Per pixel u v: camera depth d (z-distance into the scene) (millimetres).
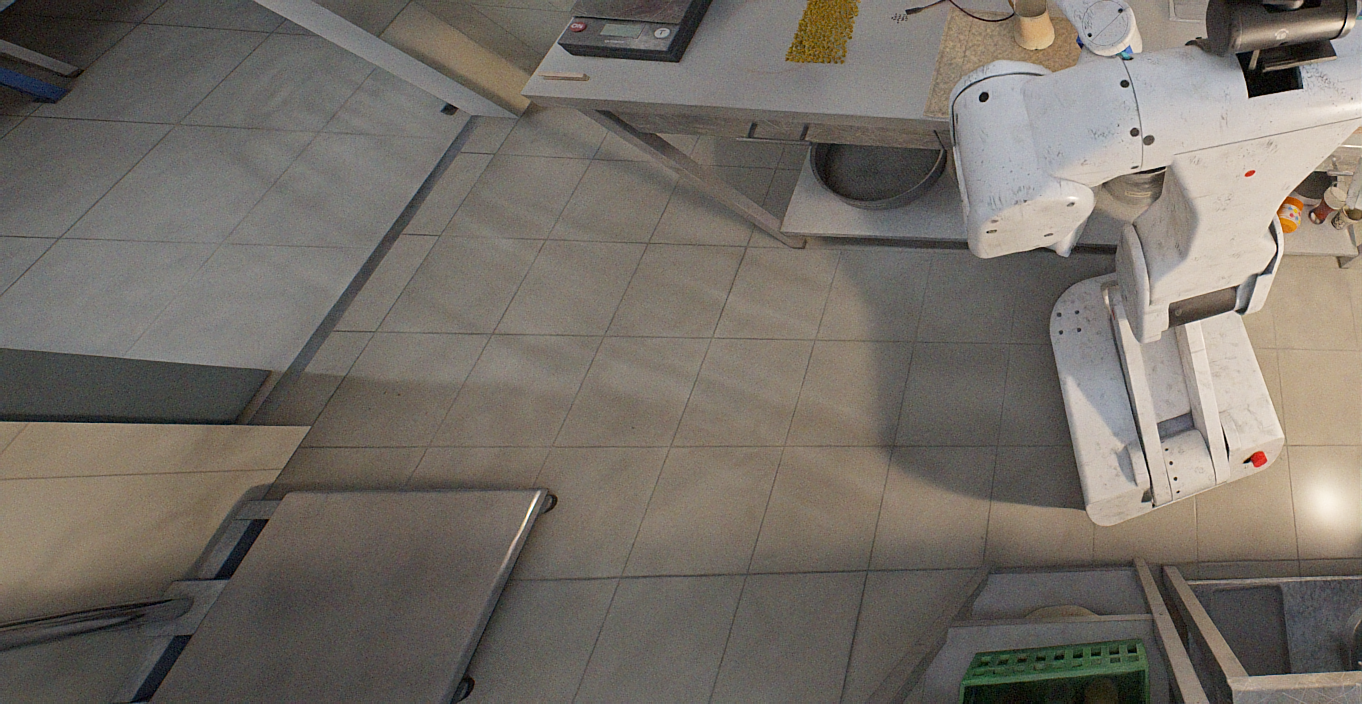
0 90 1622
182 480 1152
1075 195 410
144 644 1116
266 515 1213
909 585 1337
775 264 1660
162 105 1659
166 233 1499
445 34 1569
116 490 1075
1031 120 413
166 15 1798
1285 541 1479
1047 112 408
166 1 1821
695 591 1283
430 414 1380
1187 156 429
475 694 1161
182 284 1447
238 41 1786
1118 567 1325
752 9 1031
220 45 1772
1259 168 485
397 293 1499
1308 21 382
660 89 927
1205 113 406
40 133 1580
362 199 1603
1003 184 393
